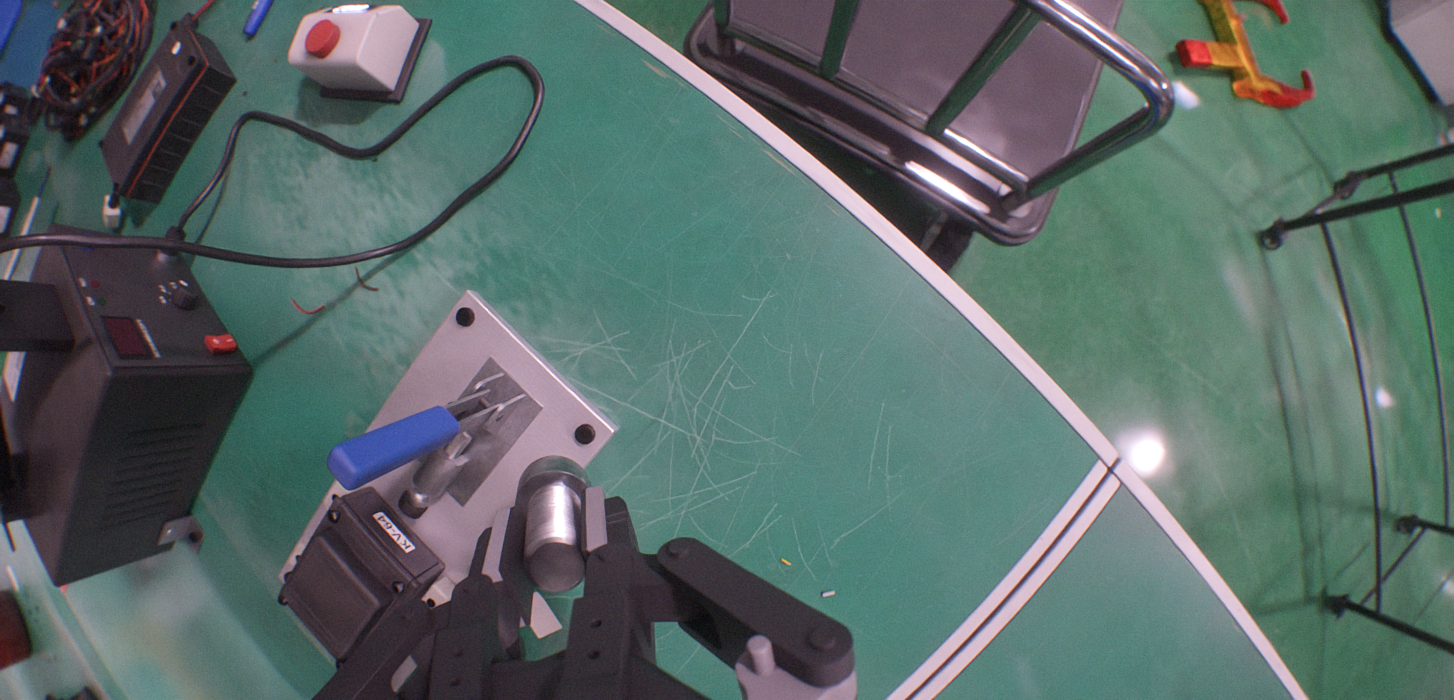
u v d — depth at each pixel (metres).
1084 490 0.288
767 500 0.297
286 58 0.318
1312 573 1.008
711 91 0.301
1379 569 0.792
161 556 0.322
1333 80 1.017
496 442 0.290
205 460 0.304
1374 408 1.001
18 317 0.158
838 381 0.296
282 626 0.313
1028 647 0.288
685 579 0.123
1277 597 1.016
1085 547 0.287
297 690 0.313
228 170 0.320
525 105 0.307
